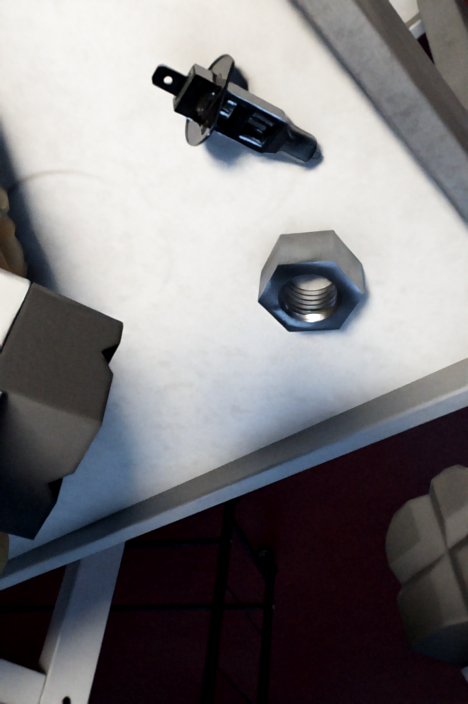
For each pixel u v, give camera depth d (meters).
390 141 0.178
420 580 0.076
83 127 0.185
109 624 3.023
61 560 0.384
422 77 0.162
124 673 3.613
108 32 0.164
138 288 0.230
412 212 0.195
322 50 0.162
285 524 2.106
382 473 1.820
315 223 0.201
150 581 2.583
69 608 0.721
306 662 3.131
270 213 0.200
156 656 3.315
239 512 2.078
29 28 0.166
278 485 1.928
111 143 0.188
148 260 0.220
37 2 0.161
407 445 1.707
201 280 0.224
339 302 0.204
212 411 0.280
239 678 3.449
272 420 0.280
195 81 0.155
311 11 0.143
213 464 0.312
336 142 0.180
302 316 0.211
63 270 0.227
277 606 2.637
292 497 1.972
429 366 0.244
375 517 2.009
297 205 0.197
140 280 0.227
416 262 0.208
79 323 0.058
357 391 0.260
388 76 0.151
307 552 2.241
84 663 0.708
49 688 0.665
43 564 0.392
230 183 0.194
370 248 0.206
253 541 2.222
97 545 0.363
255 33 0.161
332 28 0.145
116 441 0.306
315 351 0.245
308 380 0.258
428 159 0.166
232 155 0.187
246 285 0.223
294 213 0.199
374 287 0.218
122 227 0.210
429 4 0.420
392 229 0.200
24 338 0.052
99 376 0.054
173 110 0.161
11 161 0.196
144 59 0.168
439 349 0.237
